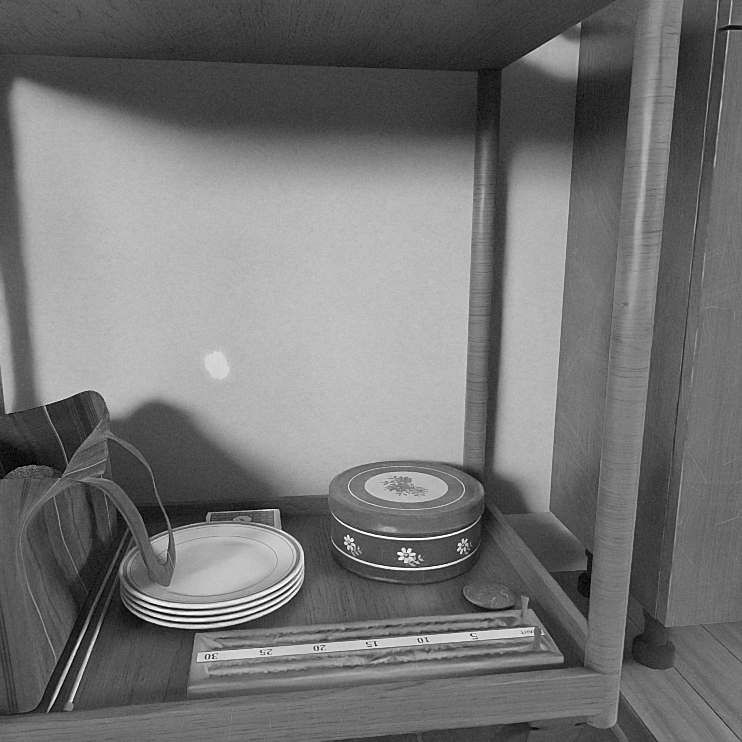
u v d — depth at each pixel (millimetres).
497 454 1025
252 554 783
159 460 957
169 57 808
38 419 820
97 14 635
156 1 595
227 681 583
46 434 842
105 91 855
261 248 918
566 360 968
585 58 892
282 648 627
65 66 843
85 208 878
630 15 782
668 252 719
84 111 856
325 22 655
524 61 917
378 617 712
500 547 863
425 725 577
